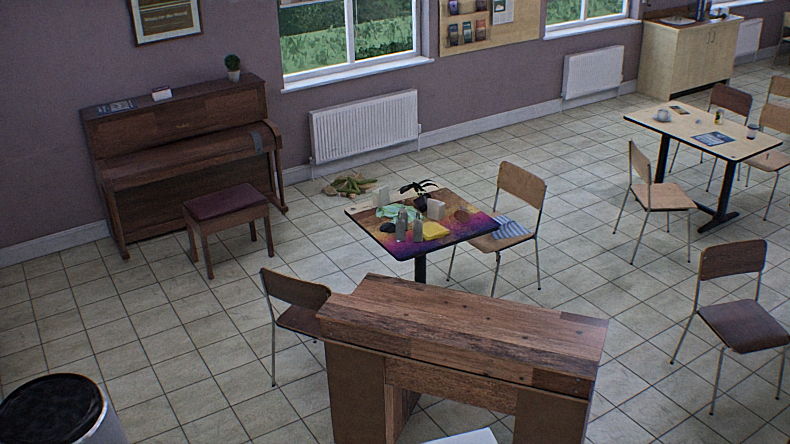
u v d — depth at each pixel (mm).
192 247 5155
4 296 4860
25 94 4825
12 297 4847
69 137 5129
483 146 6987
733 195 5931
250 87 5423
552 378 2820
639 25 7993
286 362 4196
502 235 4565
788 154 6684
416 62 6509
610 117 7631
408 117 6649
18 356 4259
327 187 6153
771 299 4568
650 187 5120
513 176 4647
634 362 4084
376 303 3216
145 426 3729
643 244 5262
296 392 3962
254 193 5070
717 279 4809
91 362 4210
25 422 2463
